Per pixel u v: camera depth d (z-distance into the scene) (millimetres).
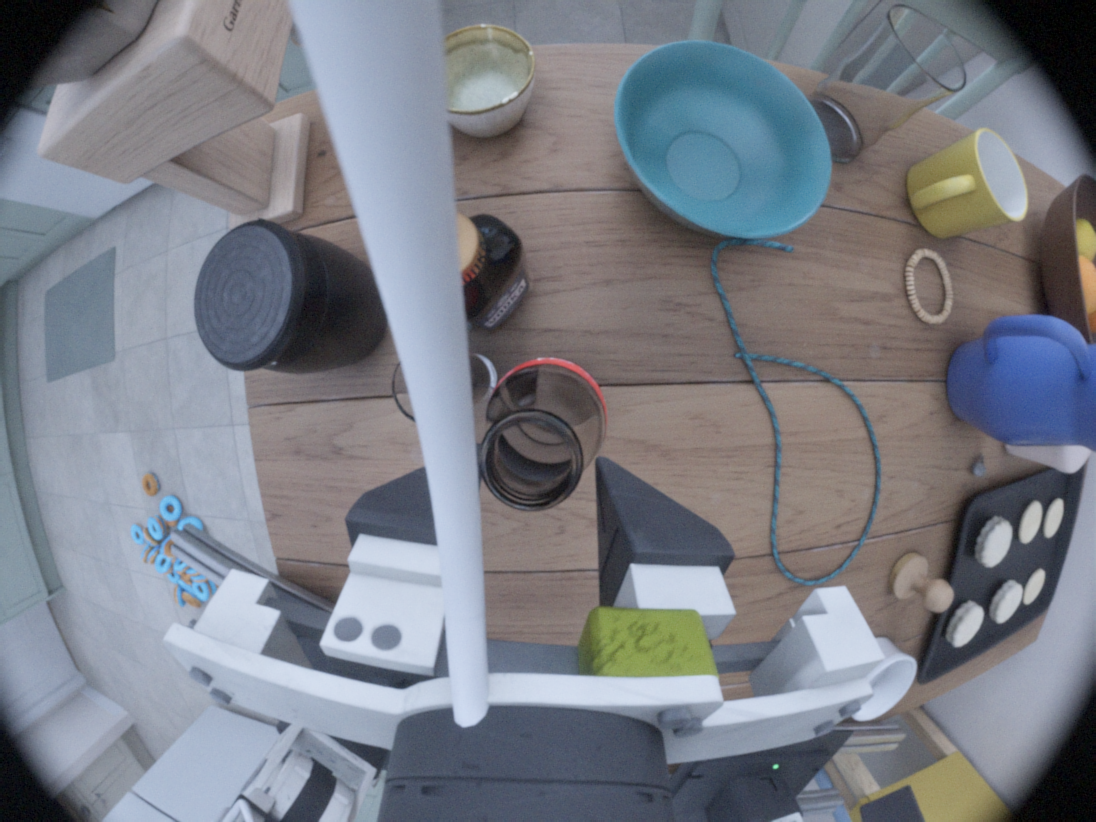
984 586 305
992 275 255
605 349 295
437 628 73
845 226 266
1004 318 173
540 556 321
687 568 88
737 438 299
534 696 54
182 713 1433
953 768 369
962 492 292
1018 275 250
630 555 89
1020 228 239
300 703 62
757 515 307
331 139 278
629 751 51
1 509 1019
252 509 1170
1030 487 283
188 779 875
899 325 275
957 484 291
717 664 85
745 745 72
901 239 262
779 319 283
